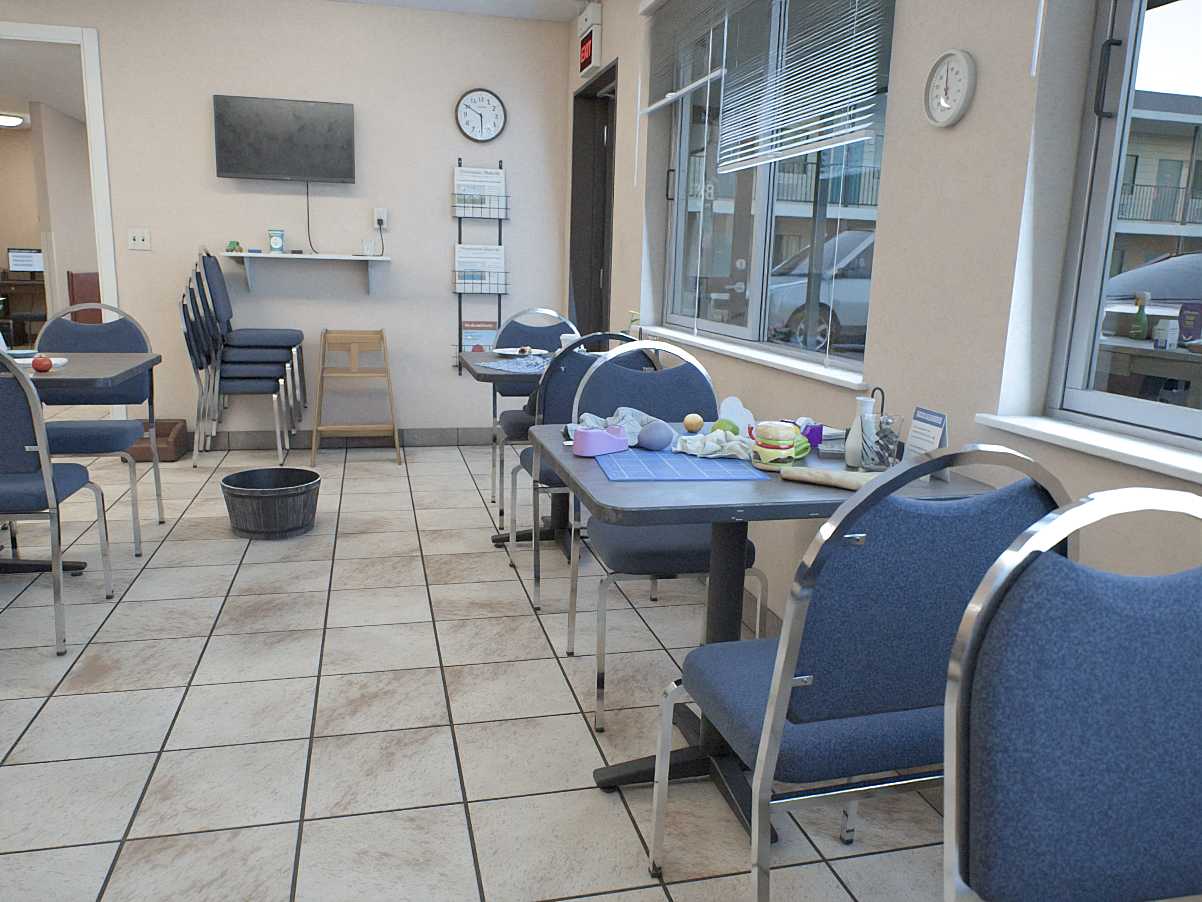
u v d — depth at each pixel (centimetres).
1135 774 86.0
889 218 204.9
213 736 212.6
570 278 534.5
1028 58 160.4
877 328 210.9
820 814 189.2
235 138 482.1
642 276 393.9
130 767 198.5
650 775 194.9
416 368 540.8
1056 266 167.1
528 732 219.0
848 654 118.7
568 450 185.2
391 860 170.6
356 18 493.0
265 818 182.1
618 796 193.6
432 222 525.4
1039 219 164.2
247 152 484.5
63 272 902.0
